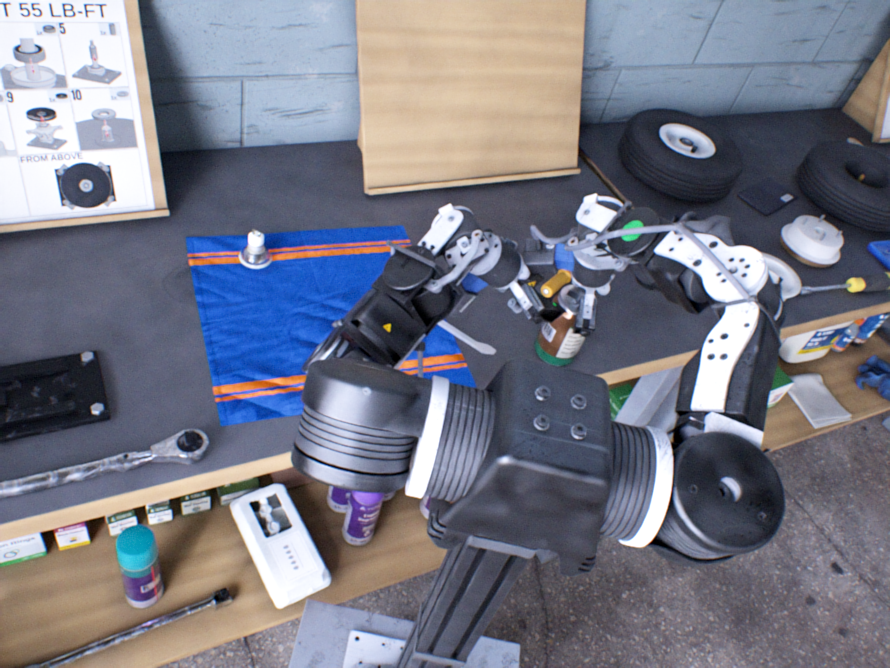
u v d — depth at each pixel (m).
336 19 1.241
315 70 1.294
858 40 1.877
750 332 0.677
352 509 1.481
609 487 0.563
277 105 1.312
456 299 0.960
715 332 0.697
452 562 0.765
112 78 1.075
